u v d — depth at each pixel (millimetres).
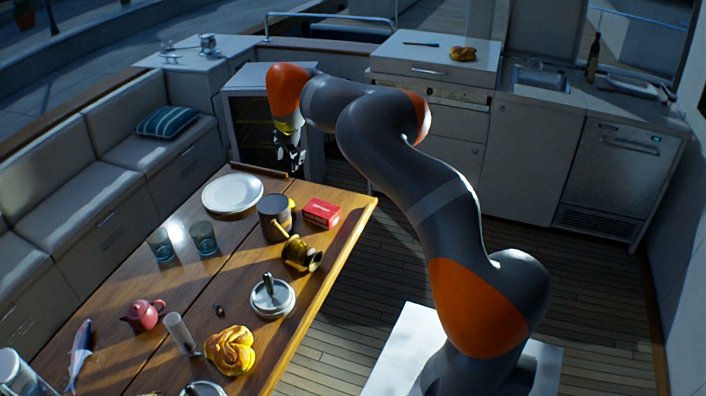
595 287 2028
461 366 780
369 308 1995
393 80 2142
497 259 698
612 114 1789
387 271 2196
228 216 1480
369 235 2430
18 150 1890
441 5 5787
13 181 1734
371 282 2134
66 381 889
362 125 739
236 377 962
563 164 2066
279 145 1260
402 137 755
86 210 1898
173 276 1234
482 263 662
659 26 3530
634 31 3674
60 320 1757
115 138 2439
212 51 2807
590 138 1923
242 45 3017
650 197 1955
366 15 4912
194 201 1554
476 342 626
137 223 2252
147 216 2326
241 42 3091
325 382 1663
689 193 1788
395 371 972
